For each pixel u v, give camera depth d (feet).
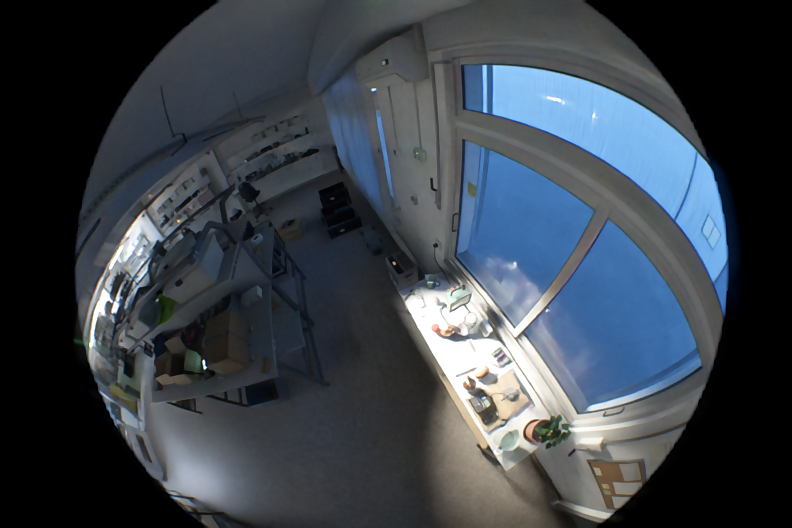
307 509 2.641
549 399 2.688
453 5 0.720
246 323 4.140
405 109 3.477
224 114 8.349
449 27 1.118
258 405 4.844
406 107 3.399
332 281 9.160
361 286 8.788
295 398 5.774
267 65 4.062
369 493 3.438
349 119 6.641
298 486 3.358
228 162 11.921
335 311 8.103
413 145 4.019
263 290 5.026
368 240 10.517
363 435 4.916
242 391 5.786
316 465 4.088
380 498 3.299
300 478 3.624
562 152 1.358
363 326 7.547
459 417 5.026
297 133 13.649
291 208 14.626
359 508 2.968
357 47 2.385
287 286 7.434
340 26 1.562
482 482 3.323
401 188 5.985
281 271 9.369
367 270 9.338
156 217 8.896
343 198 12.734
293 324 6.286
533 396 2.950
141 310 2.200
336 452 4.488
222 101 5.245
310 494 3.189
